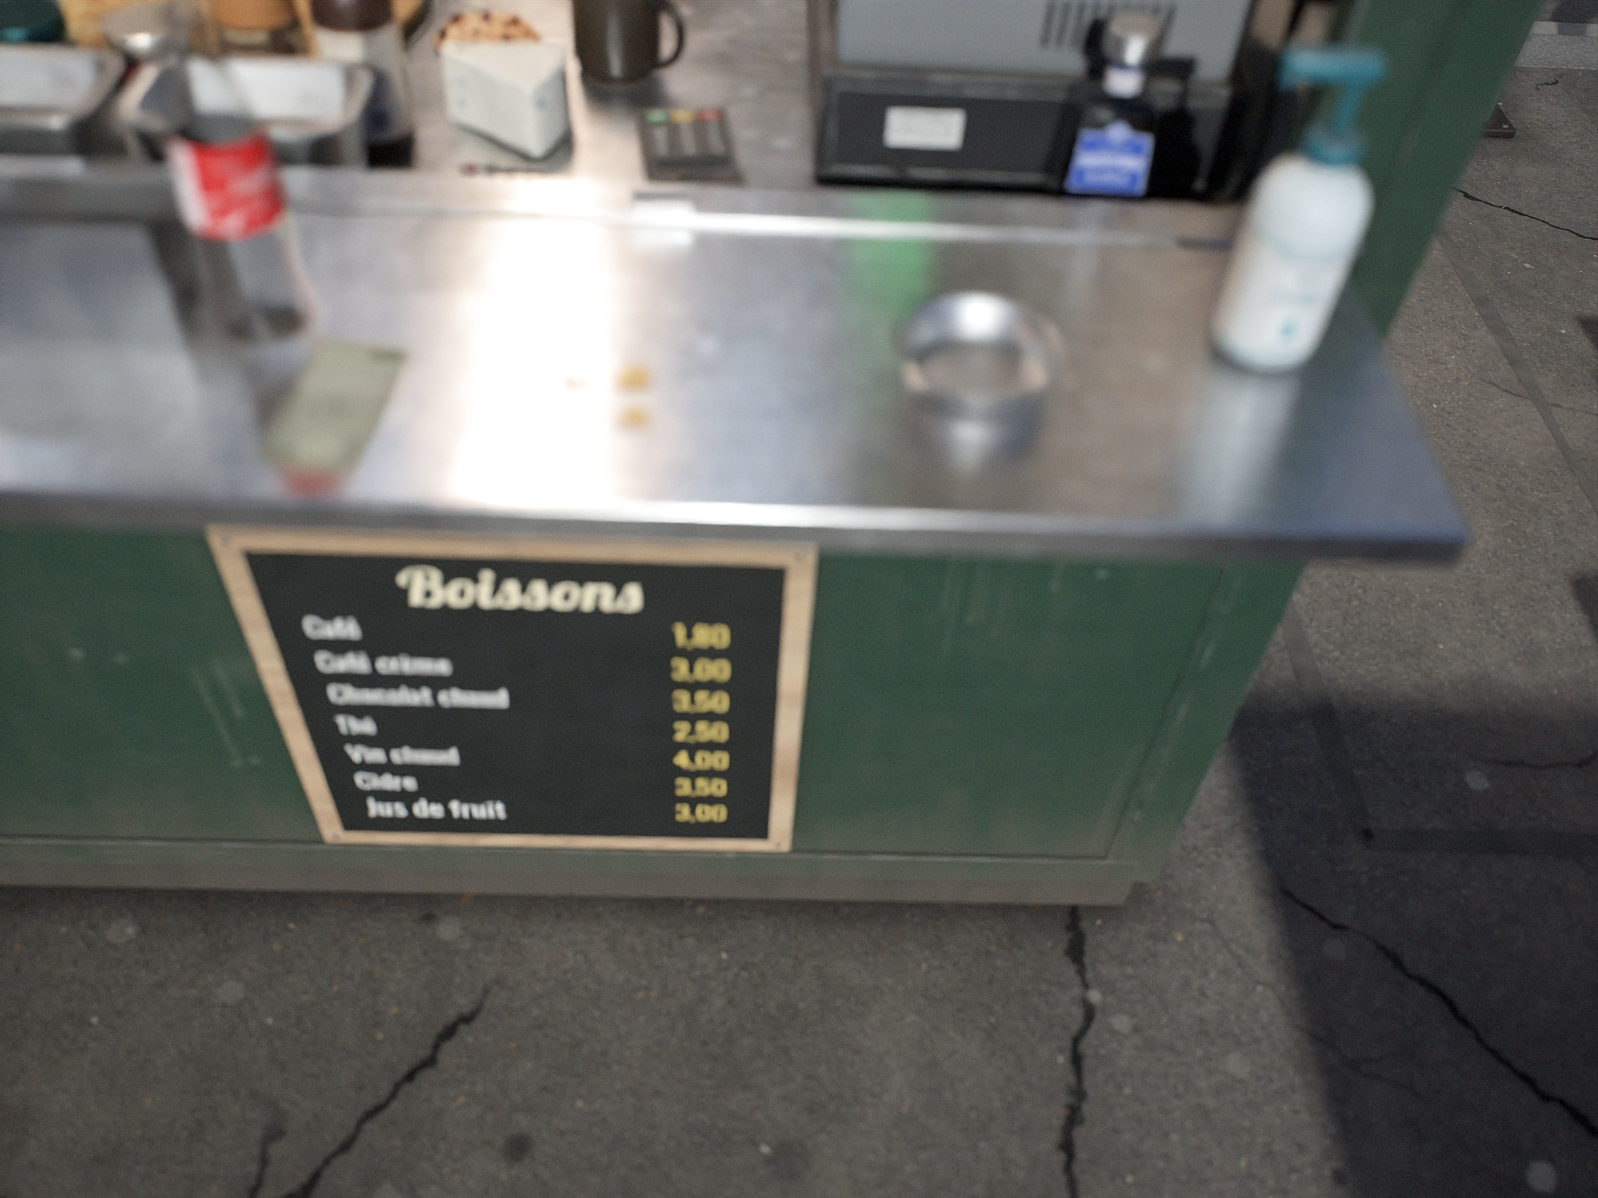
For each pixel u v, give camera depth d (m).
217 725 1.441
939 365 0.890
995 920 1.714
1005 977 1.663
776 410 0.856
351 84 1.050
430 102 1.232
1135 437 0.856
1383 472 0.847
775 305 0.929
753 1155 1.504
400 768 1.467
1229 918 1.734
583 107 1.241
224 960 1.624
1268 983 1.676
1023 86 1.112
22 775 1.506
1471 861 1.810
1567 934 1.744
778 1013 1.616
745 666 1.343
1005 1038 1.610
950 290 0.951
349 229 0.962
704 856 1.634
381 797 1.509
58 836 1.600
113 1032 1.558
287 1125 1.499
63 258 0.811
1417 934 1.733
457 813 1.534
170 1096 1.513
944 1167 1.506
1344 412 0.884
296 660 1.329
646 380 0.865
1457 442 2.390
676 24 1.209
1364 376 0.911
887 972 1.659
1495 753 1.934
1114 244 1.001
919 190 1.177
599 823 1.552
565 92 1.180
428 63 1.280
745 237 0.982
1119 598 1.304
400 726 1.411
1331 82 0.917
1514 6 0.875
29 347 0.858
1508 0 0.872
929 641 1.349
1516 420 2.440
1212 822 1.830
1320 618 2.091
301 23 1.114
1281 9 1.187
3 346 0.857
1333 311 0.959
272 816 1.572
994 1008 1.635
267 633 1.299
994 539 0.811
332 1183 1.461
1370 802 1.865
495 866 1.646
